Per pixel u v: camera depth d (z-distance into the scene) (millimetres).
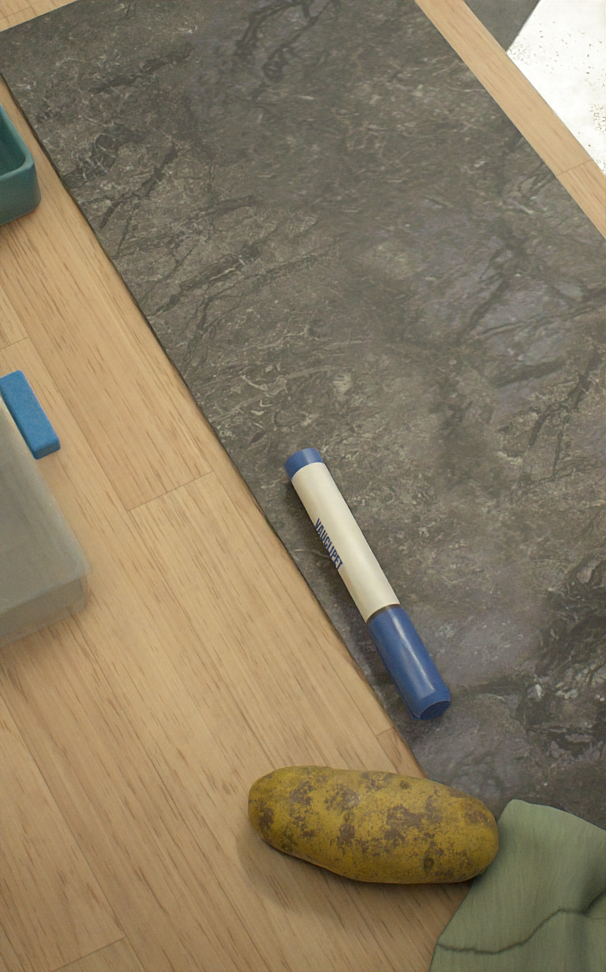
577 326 940
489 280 957
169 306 953
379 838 762
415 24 1058
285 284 959
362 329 942
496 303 949
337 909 777
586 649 840
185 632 854
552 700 826
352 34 1055
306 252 970
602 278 956
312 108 1025
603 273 958
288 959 764
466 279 958
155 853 793
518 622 849
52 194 1000
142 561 875
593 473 892
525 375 924
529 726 819
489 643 843
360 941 768
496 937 762
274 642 850
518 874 773
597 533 873
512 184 992
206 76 1040
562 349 932
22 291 965
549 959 731
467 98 1026
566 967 728
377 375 926
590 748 812
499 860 779
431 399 918
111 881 786
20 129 1026
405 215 982
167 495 895
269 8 1068
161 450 909
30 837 798
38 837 798
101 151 1012
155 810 804
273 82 1036
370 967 761
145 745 822
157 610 860
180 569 872
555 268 960
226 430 911
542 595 856
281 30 1058
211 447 909
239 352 936
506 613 851
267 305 952
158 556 876
